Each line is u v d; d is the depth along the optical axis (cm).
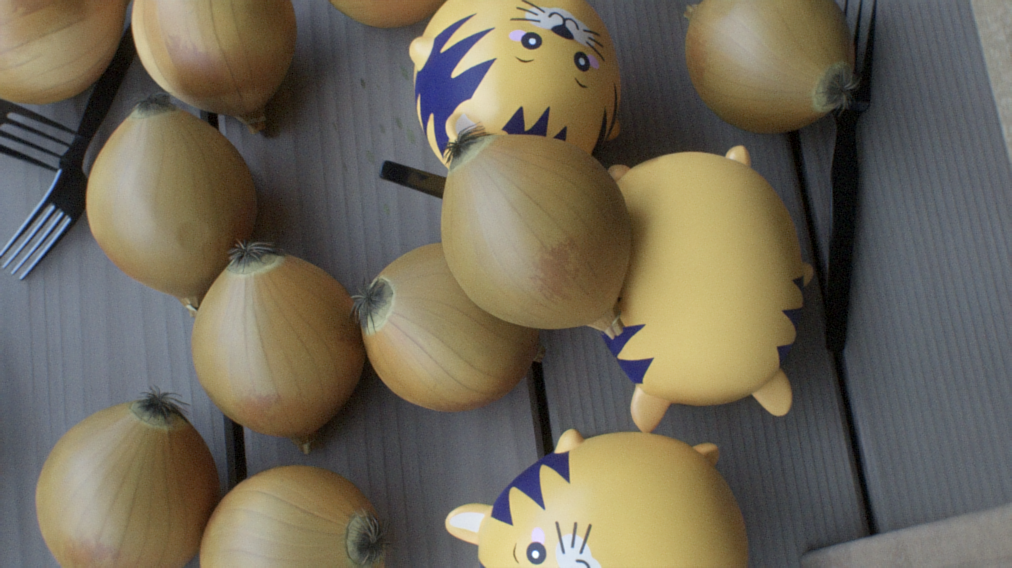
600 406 61.2
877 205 63.9
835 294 62.1
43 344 62.0
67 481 53.3
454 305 54.6
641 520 50.6
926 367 61.8
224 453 60.7
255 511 53.0
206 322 55.6
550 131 55.3
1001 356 61.9
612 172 57.3
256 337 54.3
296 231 63.4
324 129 64.8
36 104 62.3
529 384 61.6
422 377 55.2
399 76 65.6
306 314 55.0
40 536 59.7
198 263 57.7
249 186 59.0
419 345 54.7
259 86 61.0
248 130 64.8
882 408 61.3
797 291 55.4
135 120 57.6
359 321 57.5
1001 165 64.4
